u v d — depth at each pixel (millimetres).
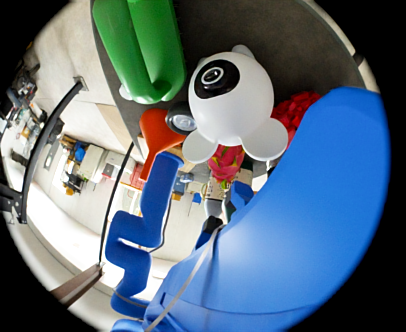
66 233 1626
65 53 480
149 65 103
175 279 63
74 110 1619
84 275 563
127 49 51
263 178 2622
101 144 3167
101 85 1054
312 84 87
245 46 86
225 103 71
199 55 113
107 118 1721
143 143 356
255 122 74
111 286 815
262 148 69
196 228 3658
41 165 2865
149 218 302
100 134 2455
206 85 75
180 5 54
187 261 65
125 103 218
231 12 55
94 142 3186
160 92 108
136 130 315
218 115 76
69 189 2796
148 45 80
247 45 86
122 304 112
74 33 310
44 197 2186
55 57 446
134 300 148
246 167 316
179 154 369
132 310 106
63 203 2792
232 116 73
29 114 1710
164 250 3175
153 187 338
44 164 2961
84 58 651
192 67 131
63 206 2746
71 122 2167
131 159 3484
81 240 1864
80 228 2435
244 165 319
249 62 68
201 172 522
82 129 2433
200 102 83
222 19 65
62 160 3439
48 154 3200
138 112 240
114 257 218
